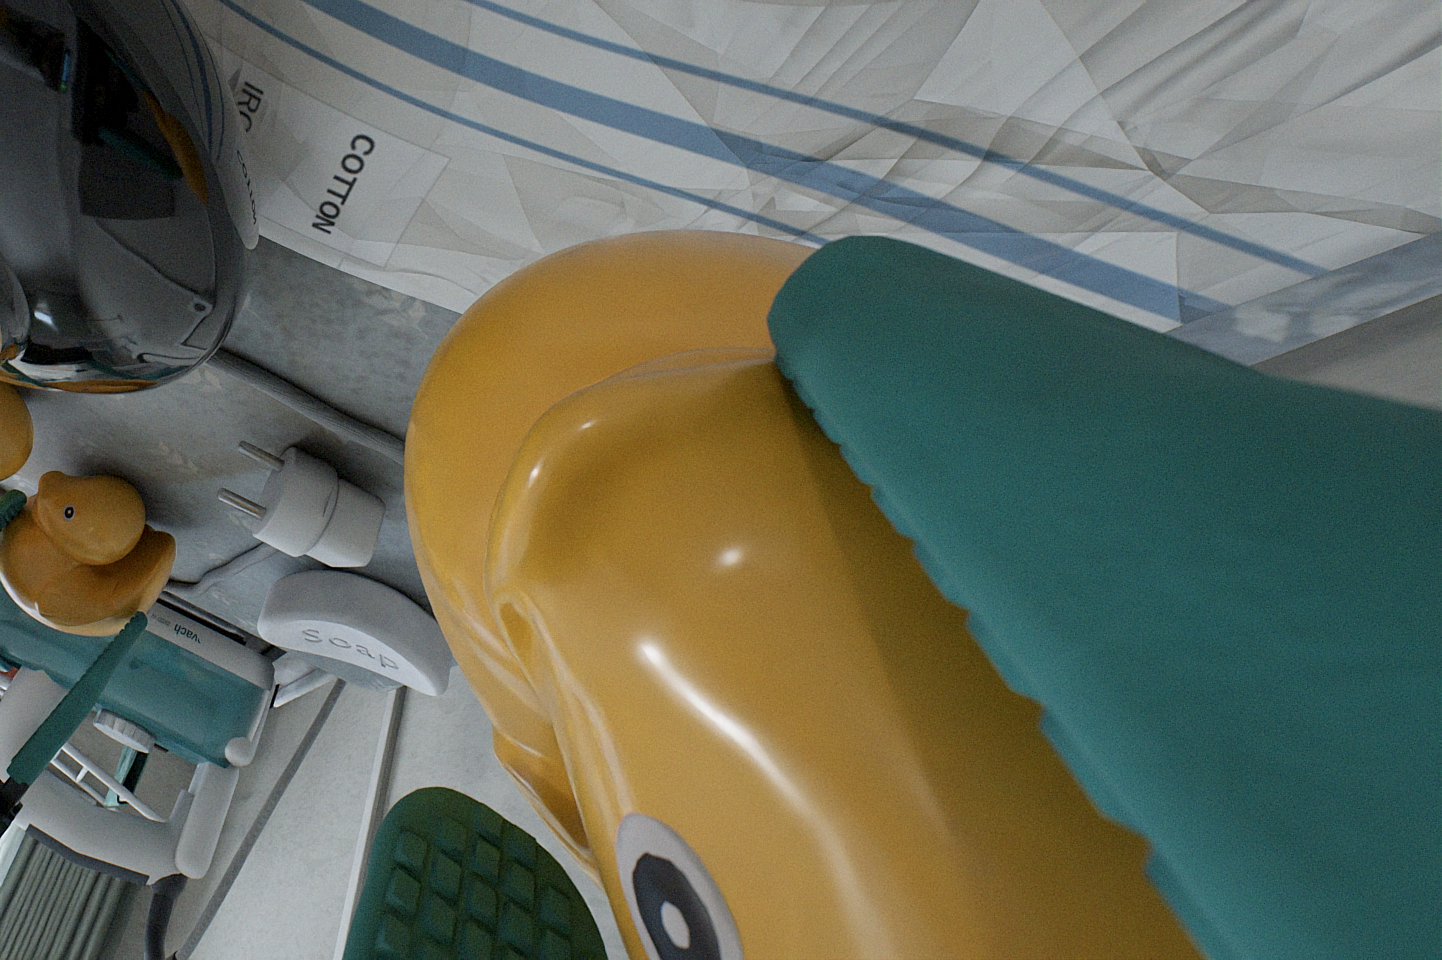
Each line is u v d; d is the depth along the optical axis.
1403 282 0.101
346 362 0.207
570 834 0.062
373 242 0.166
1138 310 0.115
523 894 0.058
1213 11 0.087
